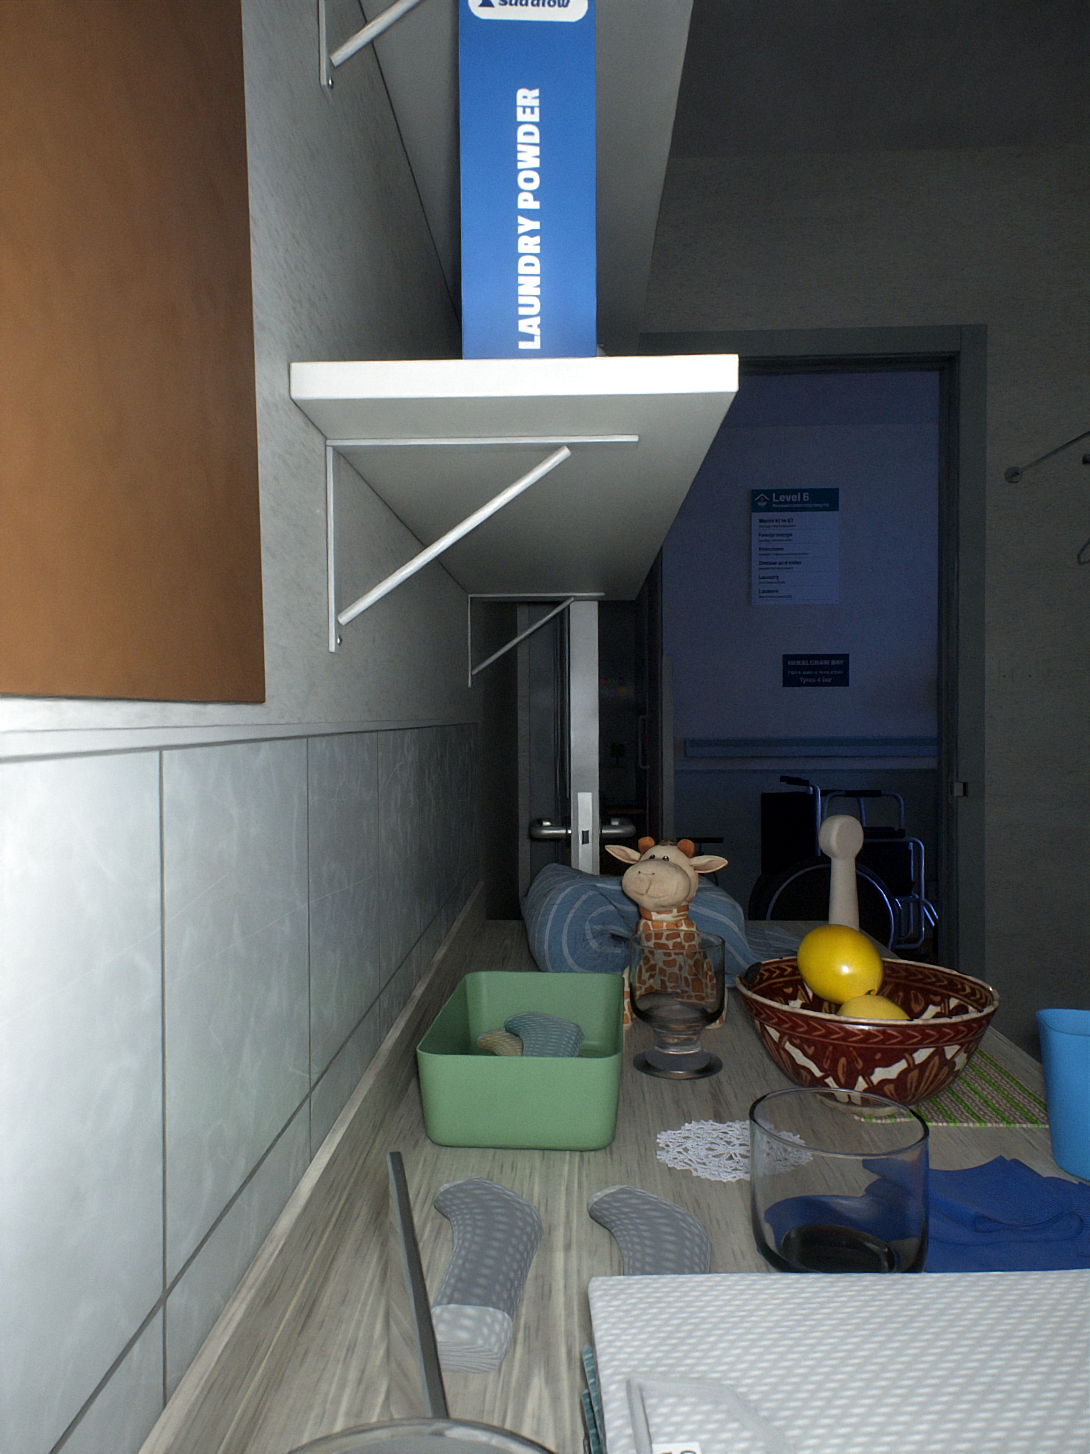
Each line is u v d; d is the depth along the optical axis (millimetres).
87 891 318
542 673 2616
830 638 4996
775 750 4971
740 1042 972
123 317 329
